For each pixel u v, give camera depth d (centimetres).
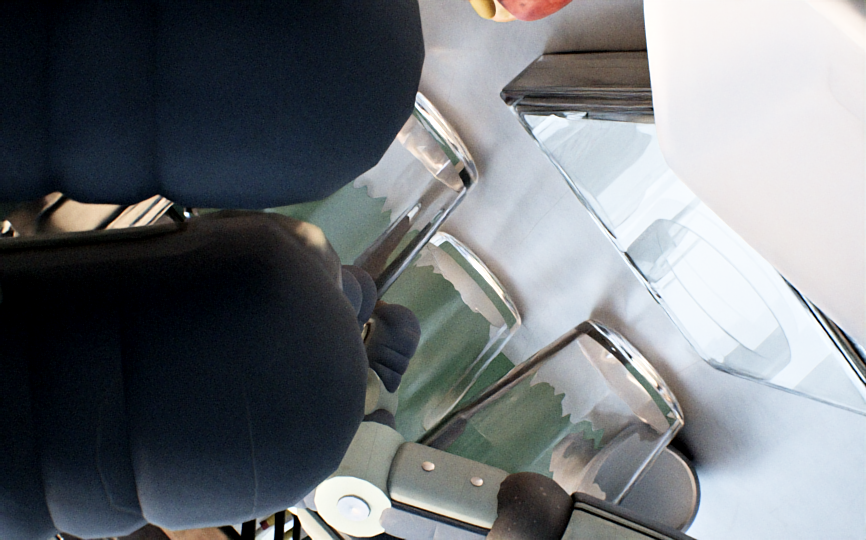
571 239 71.8
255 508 7.8
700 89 38.1
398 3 7.0
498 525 33.5
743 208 40.2
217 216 8.2
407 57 7.1
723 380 68.9
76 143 6.8
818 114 39.5
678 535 34.1
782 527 76.9
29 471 7.5
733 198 40.3
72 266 7.7
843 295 39.2
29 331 7.5
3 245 7.9
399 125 7.2
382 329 40.1
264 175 7.0
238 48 6.7
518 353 93.9
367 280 39.0
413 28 7.1
